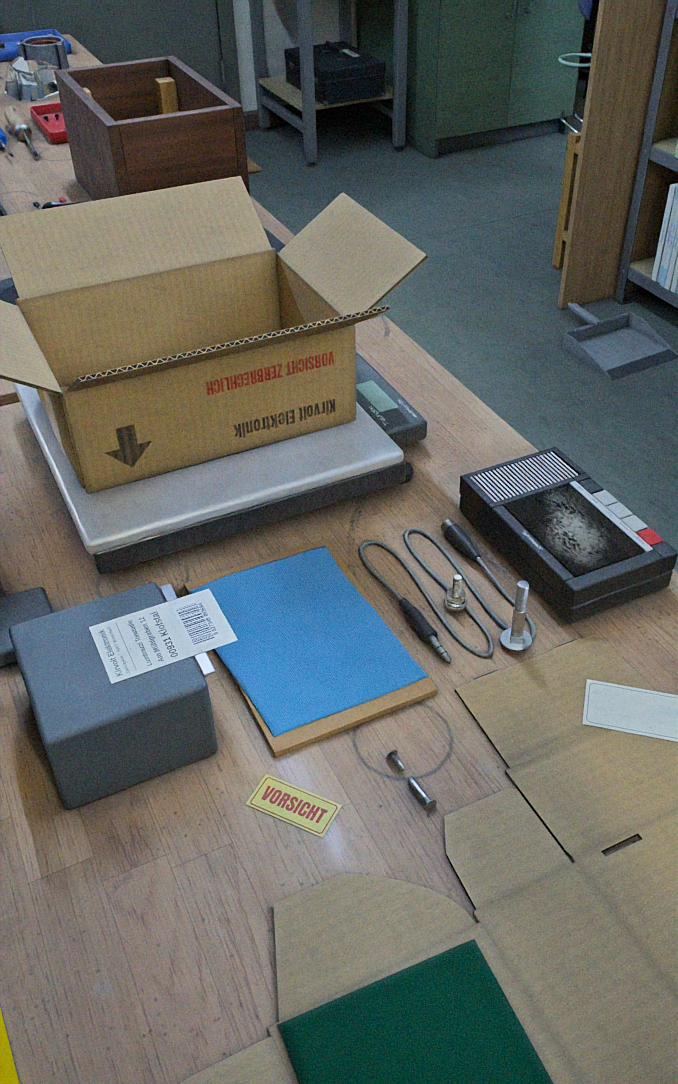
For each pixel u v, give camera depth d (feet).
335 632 2.591
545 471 2.963
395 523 2.981
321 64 12.588
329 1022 1.824
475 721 2.385
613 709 2.397
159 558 2.864
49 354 3.163
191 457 2.905
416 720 2.389
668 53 8.476
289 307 3.344
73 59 7.140
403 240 2.981
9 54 7.078
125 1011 1.859
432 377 3.651
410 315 9.690
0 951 1.952
